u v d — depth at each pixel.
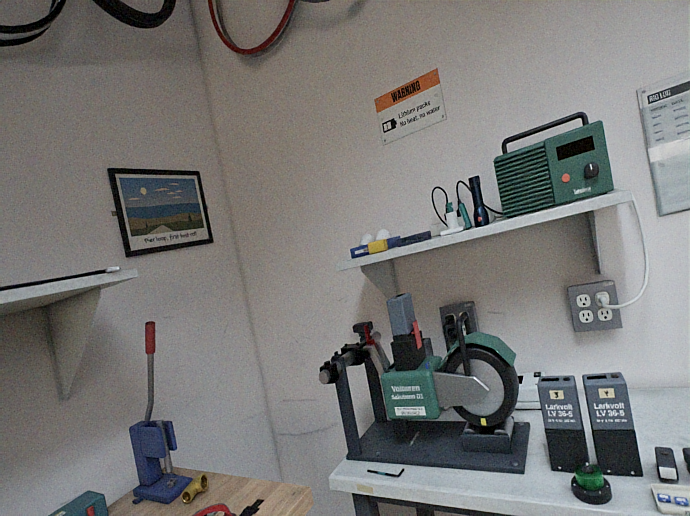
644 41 0.966
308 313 1.631
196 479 1.111
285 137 1.592
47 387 1.103
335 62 1.431
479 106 1.185
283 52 1.550
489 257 1.220
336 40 1.419
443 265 1.301
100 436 1.199
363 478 0.972
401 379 1.003
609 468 0.760
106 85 1.391
